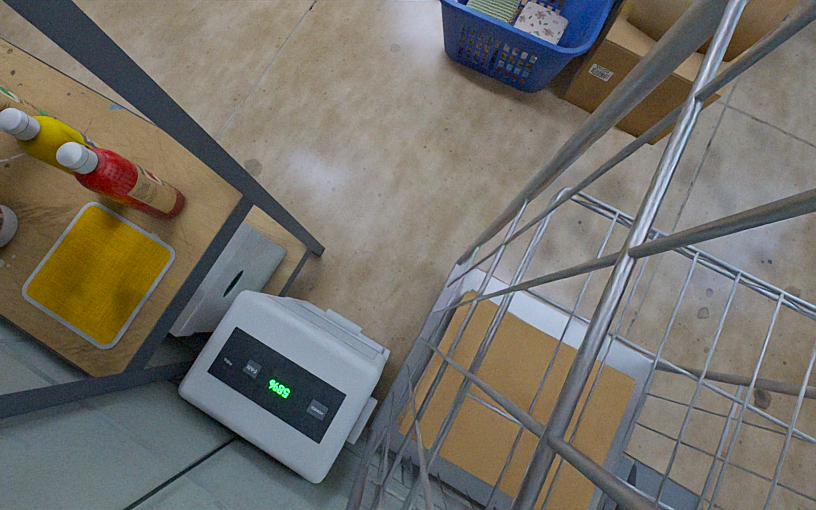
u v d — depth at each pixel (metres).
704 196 1.218
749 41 0.925
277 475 0.619
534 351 0.922
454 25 1.151
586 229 1.198
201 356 0.624
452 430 0.886
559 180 1.233
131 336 0.571
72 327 0.571
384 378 1.110
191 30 1.361
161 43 1.351
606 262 0.159
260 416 0.602
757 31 0.897
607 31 1.069
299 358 0.620
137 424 0.545
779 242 1.185
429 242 1.193
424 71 1.320
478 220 1.207
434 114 1.285
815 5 0.112
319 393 0.607
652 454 1.063
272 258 0.979
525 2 1.376
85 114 0.648
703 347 1.122
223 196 0.616
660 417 1.083
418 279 1.169
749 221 0.094
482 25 1.092
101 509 0.385
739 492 1.041
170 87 1.314
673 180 1.230
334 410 0.602
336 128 1.277
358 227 1.205
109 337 0.568
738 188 1.223
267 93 1.306
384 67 1.324
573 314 0.356
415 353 0.963
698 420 1.080
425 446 0.879
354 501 0.556
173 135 0.420
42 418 0.457
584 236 1.194
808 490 1.041
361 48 1.341
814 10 0.112
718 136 1.261
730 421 0.689
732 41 0.939
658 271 1.169
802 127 1.266
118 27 1.366
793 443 1.066
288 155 1.258
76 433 0.464
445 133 1.270
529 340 0.927
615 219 0.375
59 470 0.401
